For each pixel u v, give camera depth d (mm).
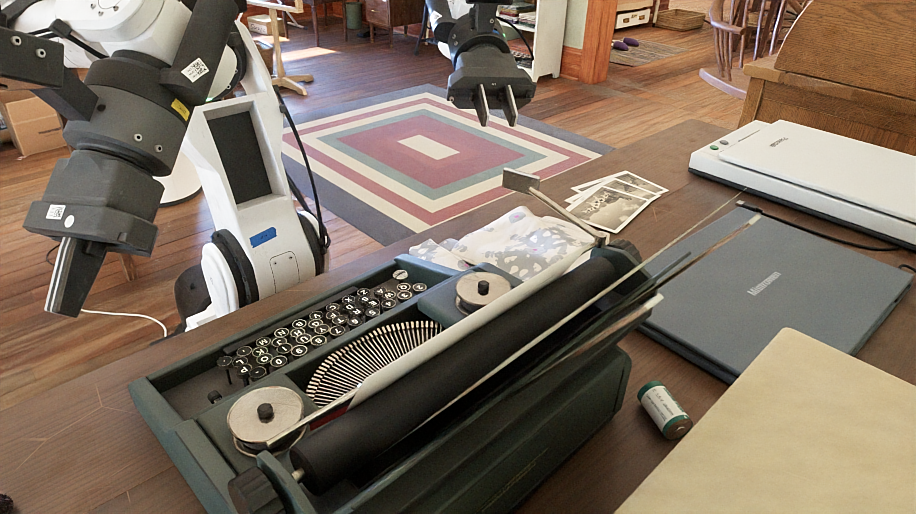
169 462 471
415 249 733
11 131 2861
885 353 597
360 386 325
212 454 375
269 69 3988
